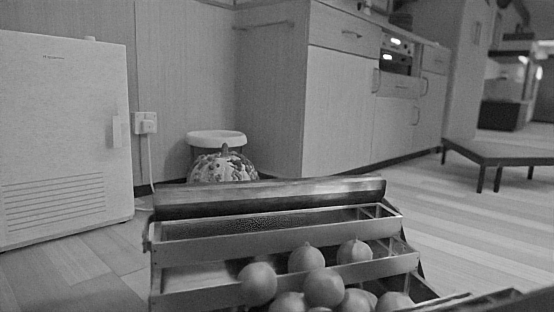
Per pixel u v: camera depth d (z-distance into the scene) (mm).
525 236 1218
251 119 1604
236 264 664
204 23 1471
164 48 1353
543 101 8822
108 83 990
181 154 1498
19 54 819
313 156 1484
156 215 665
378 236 756
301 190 759
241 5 1549
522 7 7318
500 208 1524
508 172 2317
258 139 1590
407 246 740
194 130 1528
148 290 774
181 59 1418
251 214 729
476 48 3047
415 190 1738
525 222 1362
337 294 563
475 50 3032
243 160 1173
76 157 958
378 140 1942
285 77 1430
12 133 836
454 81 2721
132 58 1264
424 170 2222
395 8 2798
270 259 691
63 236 1006
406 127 2224
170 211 671
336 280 574
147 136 1315
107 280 801
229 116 1667
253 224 737
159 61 1346
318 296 557
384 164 2211
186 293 535
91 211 1015
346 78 1578
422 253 1043
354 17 1542
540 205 1603
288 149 1472
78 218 989
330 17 1406
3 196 843
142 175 1375
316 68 1394
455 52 2684
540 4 7510
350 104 1644
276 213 752
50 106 888
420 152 2693
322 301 556
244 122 1640
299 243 680
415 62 2261
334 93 1524
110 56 981
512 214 1451
